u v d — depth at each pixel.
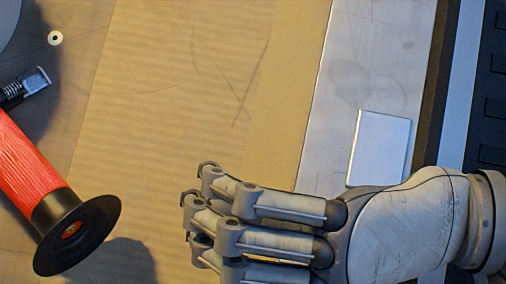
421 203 0.577
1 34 0.739
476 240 0.591
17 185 0.668
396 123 0.722
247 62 0.744
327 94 0.734
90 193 0.716
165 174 0.719
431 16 0.752
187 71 0.744
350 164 0.713
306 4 0.758
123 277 0.696
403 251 0.576
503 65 0.814
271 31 0.751
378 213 0.560
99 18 0.764
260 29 0.752
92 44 0.757
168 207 0.711
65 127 0.736
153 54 0.749
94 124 0.733
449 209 0.586
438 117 0.726
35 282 0.700
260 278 0.569
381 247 0.565
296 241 0.558
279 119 0.729
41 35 0.761
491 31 0.827
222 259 0.572
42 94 0.745
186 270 0.696
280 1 0.759
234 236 0.557
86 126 0.733
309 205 0.554
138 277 0.695
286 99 0.734
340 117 0.728
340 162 0.718
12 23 0.751
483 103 0.807
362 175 0.710
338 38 0.748
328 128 0.726
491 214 0.589
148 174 0.719
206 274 0.695
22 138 0.689
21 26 0.764
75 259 0.693
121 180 0.718
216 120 0.731
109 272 0.697
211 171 0.578
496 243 0.587
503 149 0.791
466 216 0.596
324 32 0.750
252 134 0.726
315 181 0.714
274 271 0.571
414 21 0.751
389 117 0.723
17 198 0.670
